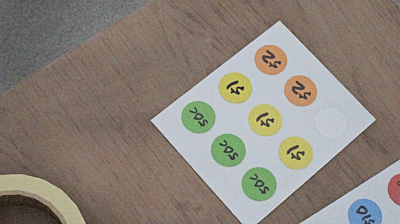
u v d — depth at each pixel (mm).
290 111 590
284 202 564
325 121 589
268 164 574
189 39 610
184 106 587
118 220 553
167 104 588
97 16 1429
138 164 569
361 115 592
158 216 555
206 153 574
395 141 587
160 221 554
